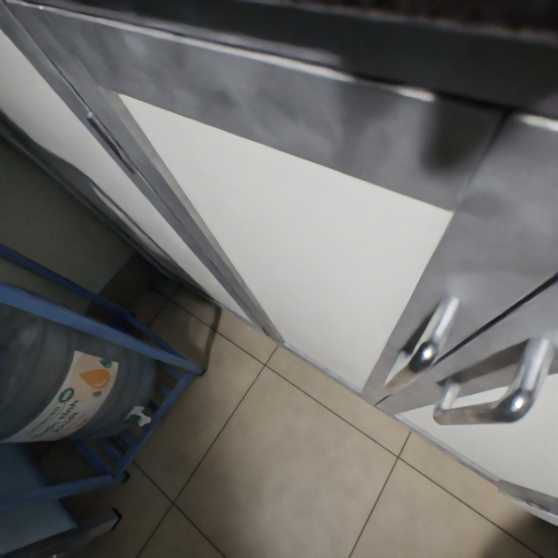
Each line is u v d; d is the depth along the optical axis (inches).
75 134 11.99
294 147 4.69
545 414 8.19
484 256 4.26
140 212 17.34
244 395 32.26
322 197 5.92
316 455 28.82
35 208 26.04
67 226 28.85
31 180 24.90
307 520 26.87
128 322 38.46
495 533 24.38
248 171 6.73
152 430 30.45
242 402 32.00
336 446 28.83
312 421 30.08
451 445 21.81
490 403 5.38
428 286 5.74
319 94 3.64
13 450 28.46
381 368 13.41
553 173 2.86
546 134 2.64
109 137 8.79
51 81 8.06
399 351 9.97
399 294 7.39
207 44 4.05
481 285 4.82
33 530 22.61
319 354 22.60
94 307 35.06
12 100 13.26
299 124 4.24
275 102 4.16
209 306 37.40
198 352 35.17
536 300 4.39
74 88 7.77
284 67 3.62
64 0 4.92
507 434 11.70
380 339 11.16
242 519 27.74
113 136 8.90
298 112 4.07
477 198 3.56
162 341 33.83
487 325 5.96
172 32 4.32
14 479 25.62
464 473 26.31
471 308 5.51
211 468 29.92
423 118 3.15
